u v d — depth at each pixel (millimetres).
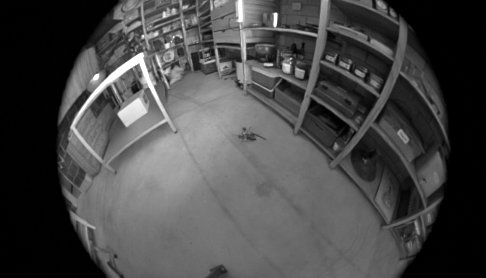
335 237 543
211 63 1991
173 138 1085
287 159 936
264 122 1189
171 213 660
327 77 866
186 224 628
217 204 731
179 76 2062
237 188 802
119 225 460
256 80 1245
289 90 1150
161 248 477
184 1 929
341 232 555
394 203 458
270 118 1226
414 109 280
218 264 480
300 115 913
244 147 1010
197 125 1185
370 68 524
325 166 885
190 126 1180
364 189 618
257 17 800
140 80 1513
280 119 1217
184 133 1121
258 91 1351
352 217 604
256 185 815
